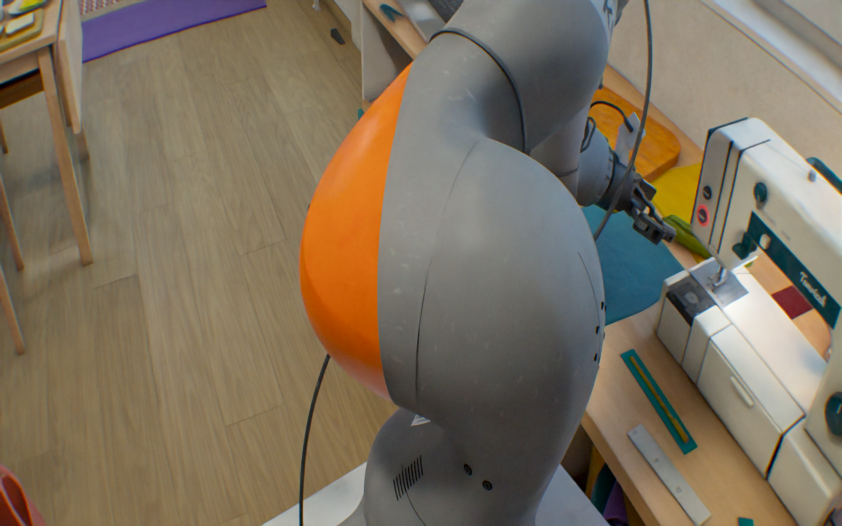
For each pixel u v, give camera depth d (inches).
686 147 57.77
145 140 117.86
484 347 17.52
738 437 36.05
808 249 30.36
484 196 17.87
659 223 42.67
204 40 145.39
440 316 17.60
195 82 132.01
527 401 18.14
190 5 159.46
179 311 88.96
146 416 77.09
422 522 22.30
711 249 37.56
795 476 32.05
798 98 46.19
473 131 20.08
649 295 44.98
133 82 133.50
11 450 72.10
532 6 20.93
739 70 51.67
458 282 17.42
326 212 19.73
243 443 75.21
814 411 31.48
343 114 122.26
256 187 107.54
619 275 46.33
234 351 84.44
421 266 17.70
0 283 77.47
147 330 86.49
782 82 47.43
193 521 68.14
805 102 45.58
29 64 78.34
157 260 95.83
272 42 143.16
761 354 36.43
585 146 37.98
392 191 18.54
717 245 37.00
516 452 19.22
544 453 19.53
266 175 109.72
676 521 33.48
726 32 52.06
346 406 79.10
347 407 79.01
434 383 18.32
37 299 89.96
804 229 30.40
